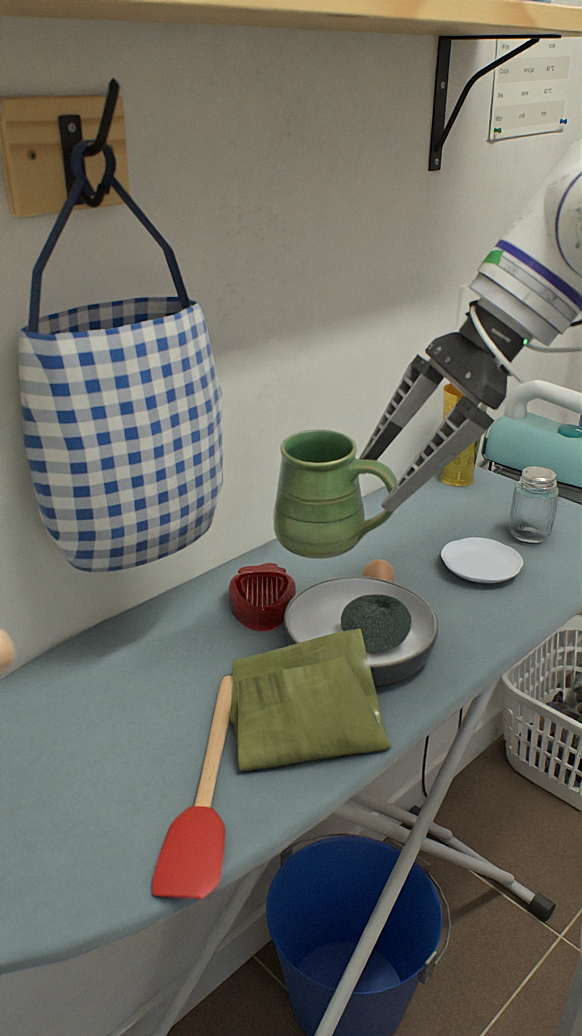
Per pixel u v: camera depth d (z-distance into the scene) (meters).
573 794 1.814
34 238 0.749
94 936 0.622
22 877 0.661
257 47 0.844
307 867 1.446
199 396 0.794
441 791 1.149
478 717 1.157
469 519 1.191
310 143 0.941
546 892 1.645
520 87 1.178
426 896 1.379
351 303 1.090
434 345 0.806
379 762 0.779
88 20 0.712
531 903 1.590
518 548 1.121
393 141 1.036
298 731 0.757
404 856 1.145
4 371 0.776
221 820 0.705
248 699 0.783
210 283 0.912
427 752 1.790
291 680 0.764
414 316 1.198
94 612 0.964
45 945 0.611
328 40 0.906
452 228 1.187
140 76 0.765
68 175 0.728
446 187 1.144
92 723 0.818
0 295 0.746
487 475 1.320
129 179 0.796
